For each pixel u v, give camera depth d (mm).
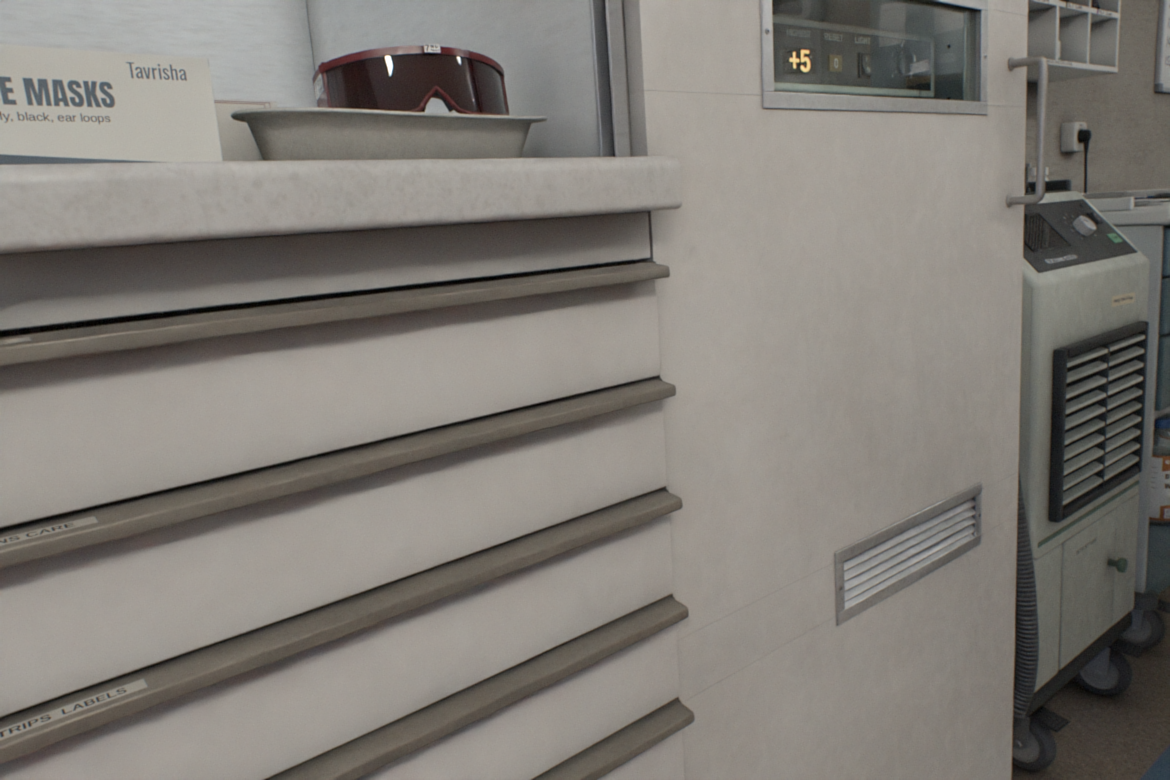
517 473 620
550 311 624
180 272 475
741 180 750
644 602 715
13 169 393
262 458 504
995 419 1087
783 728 868
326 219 483
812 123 803
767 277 785
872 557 952
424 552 578
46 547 423
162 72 507
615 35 669
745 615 813
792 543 848
